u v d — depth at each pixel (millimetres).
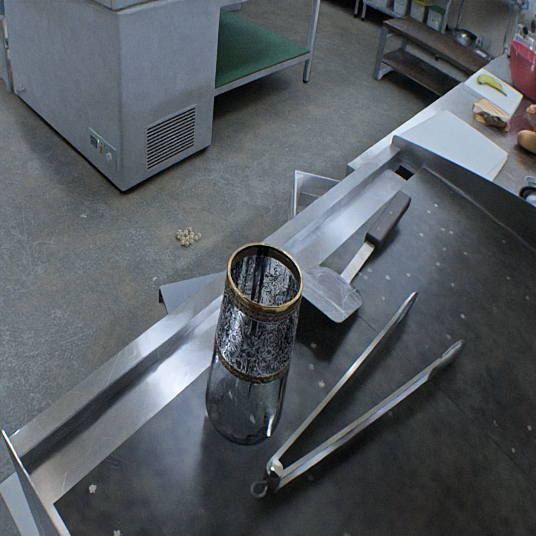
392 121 3401
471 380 483
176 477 407
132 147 2429
